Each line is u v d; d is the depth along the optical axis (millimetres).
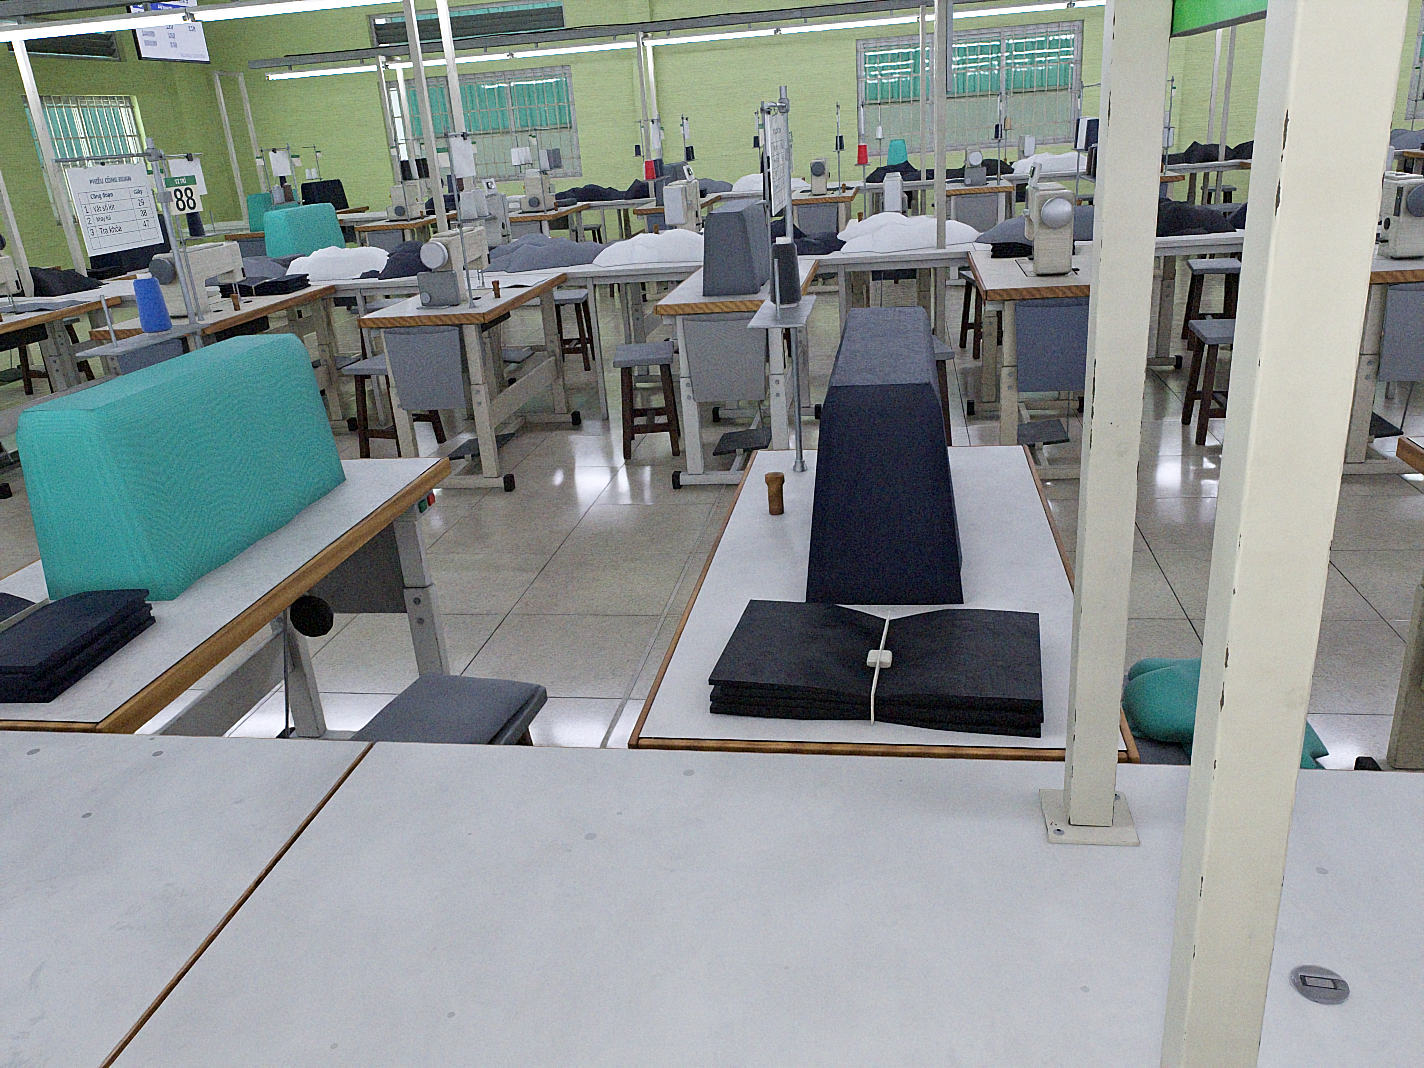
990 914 920
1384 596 3058
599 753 1200
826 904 946
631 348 4894
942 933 903
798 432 2064
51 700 1412
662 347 4864
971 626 1326
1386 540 3417
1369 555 3322
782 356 4131
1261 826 538
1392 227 3842
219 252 4914
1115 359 854
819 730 1212
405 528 2380
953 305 7850
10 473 5374
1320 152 427
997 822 1036
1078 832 1005
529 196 9185
